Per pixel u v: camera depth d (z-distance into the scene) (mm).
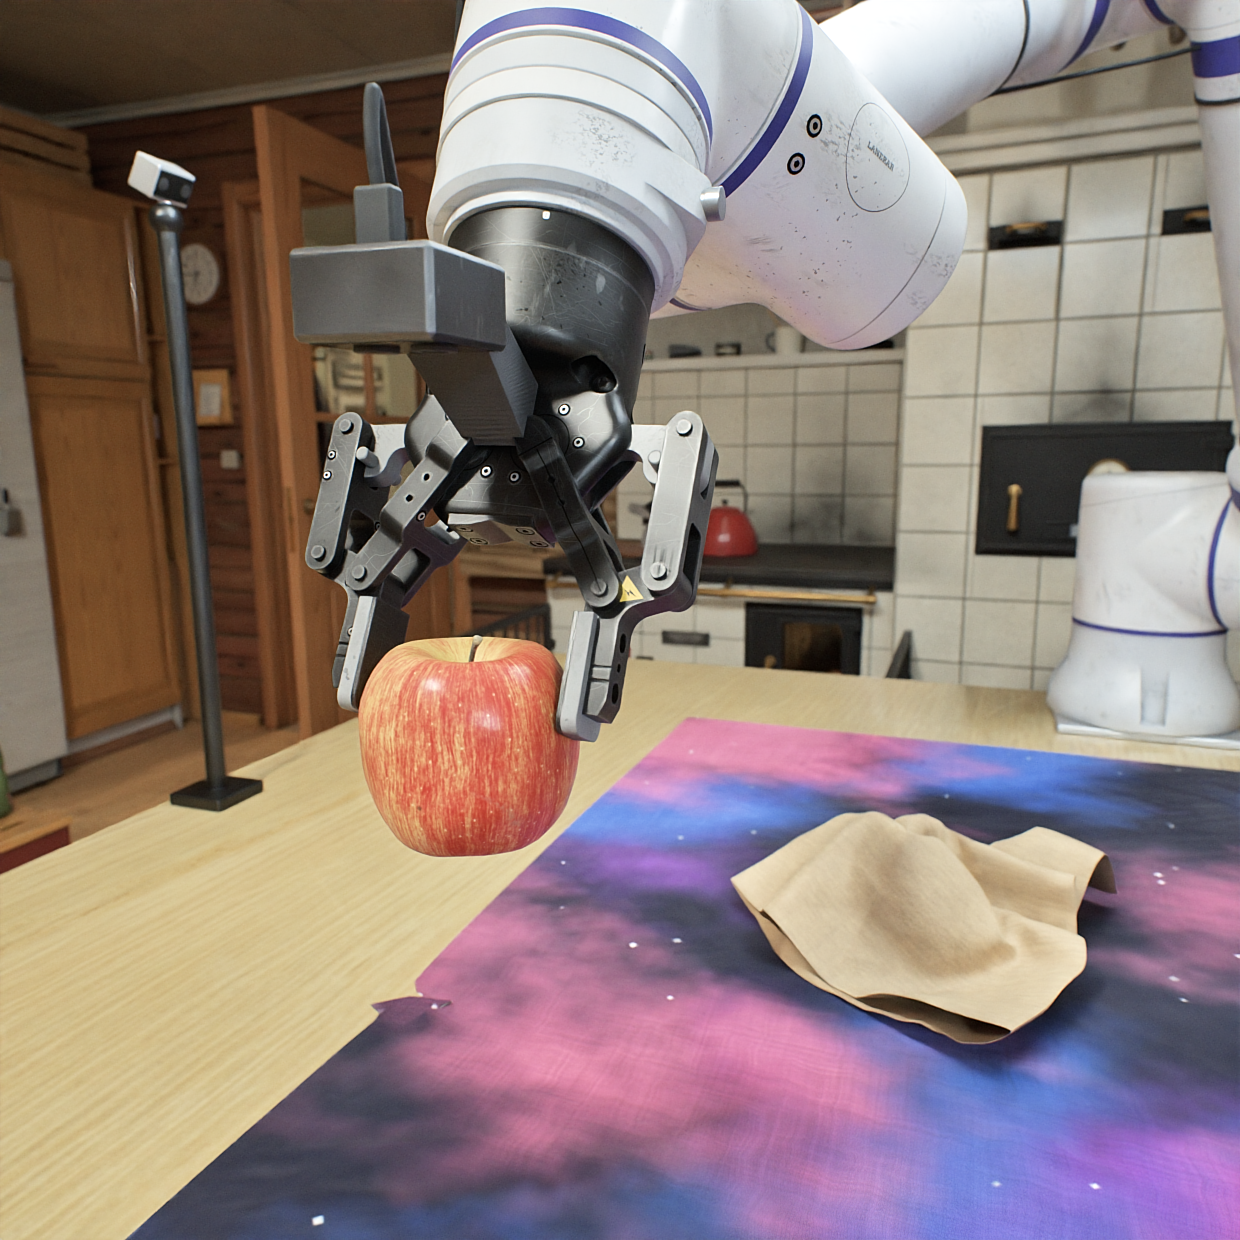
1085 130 1952
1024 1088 511
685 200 328
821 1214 430
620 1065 530
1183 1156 466
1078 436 2057
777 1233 420
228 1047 553
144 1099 512
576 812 888
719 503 3057
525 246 309
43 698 3319
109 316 3606
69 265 3447
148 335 3796
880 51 623
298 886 748
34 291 3329
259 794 944
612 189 310
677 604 301
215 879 763
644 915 693
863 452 2875
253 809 906
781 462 2966
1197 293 1963
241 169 3655
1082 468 2065
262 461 3850
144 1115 500
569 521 298
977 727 1138
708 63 345
